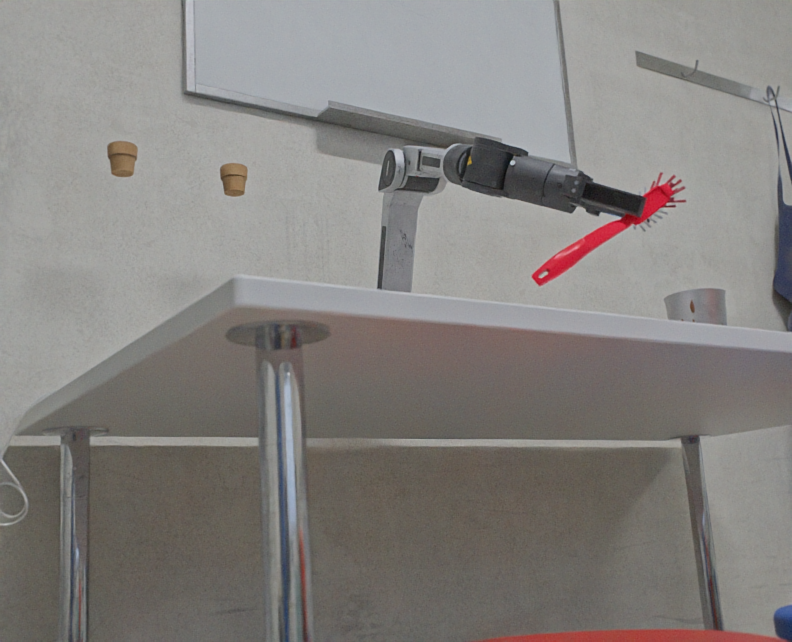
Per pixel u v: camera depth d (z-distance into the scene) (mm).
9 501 1368
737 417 1707
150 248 1565
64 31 1566
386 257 1583
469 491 1801
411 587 1690
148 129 1609
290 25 1797
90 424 1299
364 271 1781
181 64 1669
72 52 1566
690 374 1193
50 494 1400
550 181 1249
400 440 1743
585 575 1908
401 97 1904
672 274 2246
